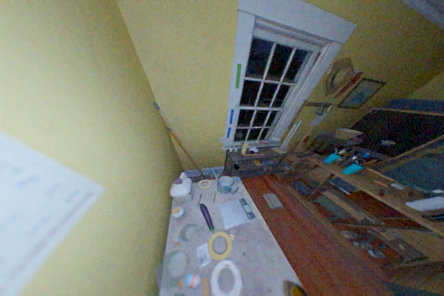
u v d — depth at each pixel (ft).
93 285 0.734
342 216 3.796
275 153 4.833
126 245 1.067
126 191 1.187
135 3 1.669
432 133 3.865
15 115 0.524
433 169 4.404
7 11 0.552
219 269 1.498
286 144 5.534
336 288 2.706
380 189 3.037
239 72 2.691
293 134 5.200
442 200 2.208
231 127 3.995
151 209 1.655
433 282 2.399
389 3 2.438
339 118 5.371
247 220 2.085
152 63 2.222
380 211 4.775
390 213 4.722
